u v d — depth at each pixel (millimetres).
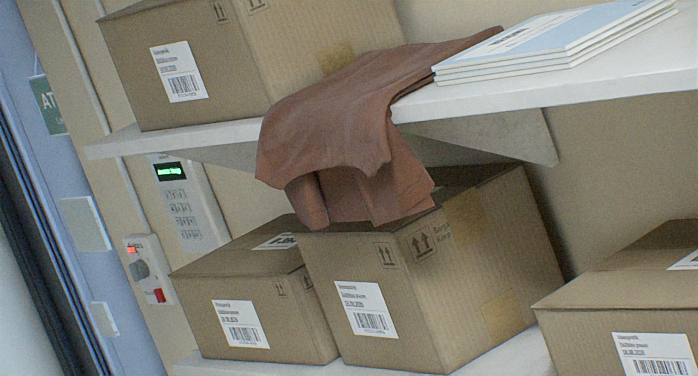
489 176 2144
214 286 2448
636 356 1797
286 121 2064
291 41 2162
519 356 2070
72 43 3014
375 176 1961
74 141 3181
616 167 2099
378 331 2178
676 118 1988
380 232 2082
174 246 3043
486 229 2128
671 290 1770
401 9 2297
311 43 2176
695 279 1775
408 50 2105
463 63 1876
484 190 2128
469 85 1864
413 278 2077
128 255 3136
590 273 1924
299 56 2167
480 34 2004
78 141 3169
